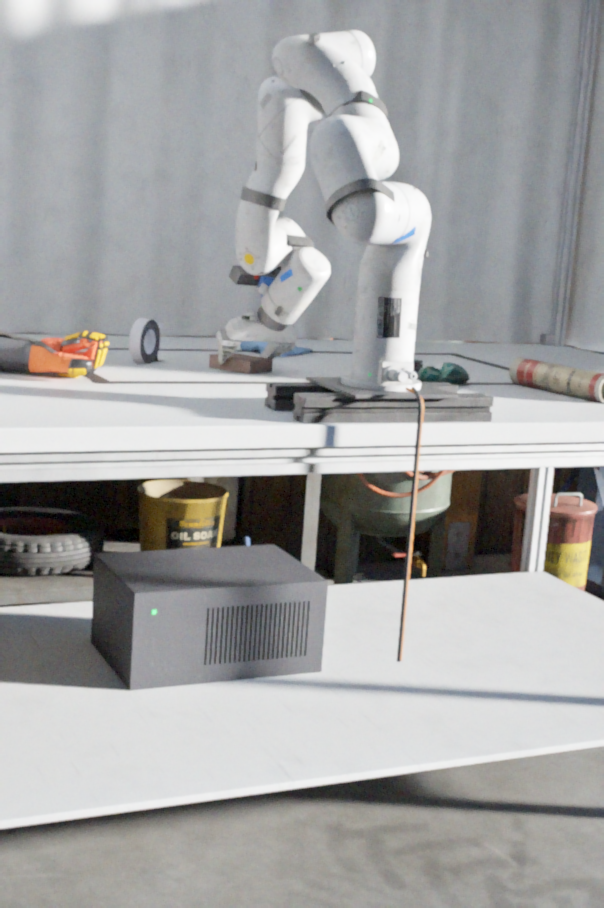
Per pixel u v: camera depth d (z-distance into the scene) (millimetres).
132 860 2305
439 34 3113
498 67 3204
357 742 2297
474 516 4282
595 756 2887
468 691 2575
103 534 3538
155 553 2694
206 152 2941
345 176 1936
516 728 2408
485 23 3162
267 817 2499
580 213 3351
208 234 2981
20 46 2721
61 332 2870
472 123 3200
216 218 2979
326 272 2313
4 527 3432
